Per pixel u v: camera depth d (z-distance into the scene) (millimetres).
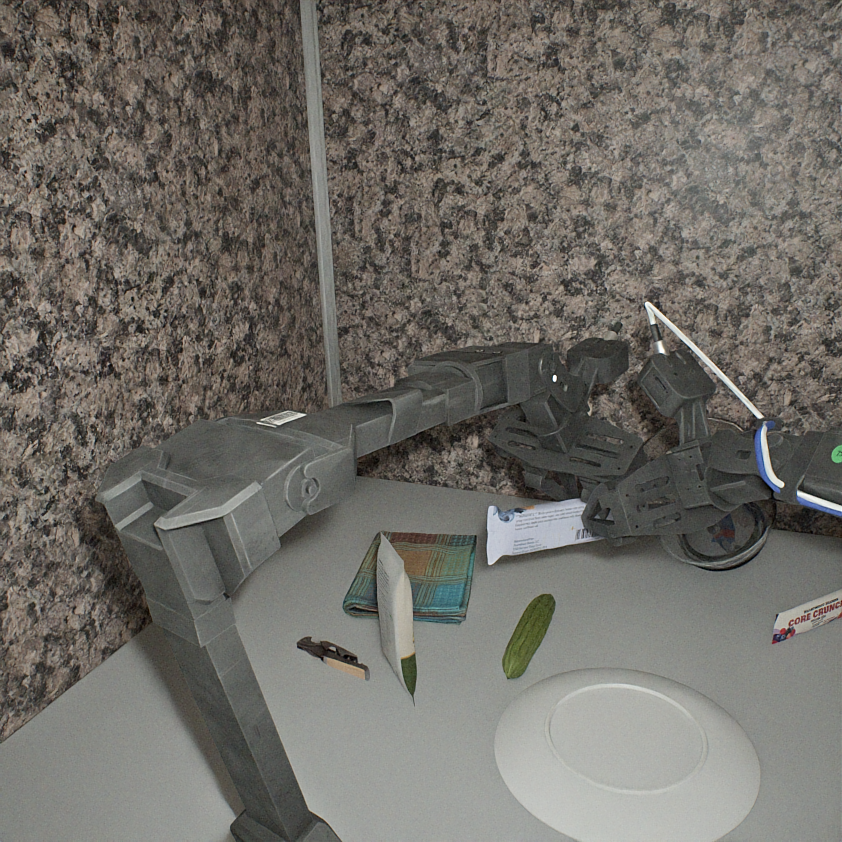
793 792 742
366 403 510
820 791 741
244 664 422
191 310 1079
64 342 876
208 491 369
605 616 1044
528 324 1305
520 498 1408
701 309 1195
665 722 815
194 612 387
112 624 990
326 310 1420
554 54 1155
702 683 904
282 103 1235
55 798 763
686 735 795
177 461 409
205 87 1057
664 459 626
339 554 1231
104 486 390
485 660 962
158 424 1039
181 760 812
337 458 408
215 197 1103
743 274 1157
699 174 1135
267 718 444
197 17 1026
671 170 1147
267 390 1278
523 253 1270
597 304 1252
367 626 1040
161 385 1037
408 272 1354
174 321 1049
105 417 947
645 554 1199
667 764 758
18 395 824
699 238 1164
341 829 722
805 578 1114
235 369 1190
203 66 1048
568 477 783
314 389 1423
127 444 987
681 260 1183
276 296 1276
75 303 885
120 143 924
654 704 843
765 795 741
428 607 1045
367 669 933
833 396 1164
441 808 743
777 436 537
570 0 1122
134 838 716
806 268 1122
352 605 1055
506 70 1187
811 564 1151
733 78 1078
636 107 1137
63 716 881
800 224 1107
